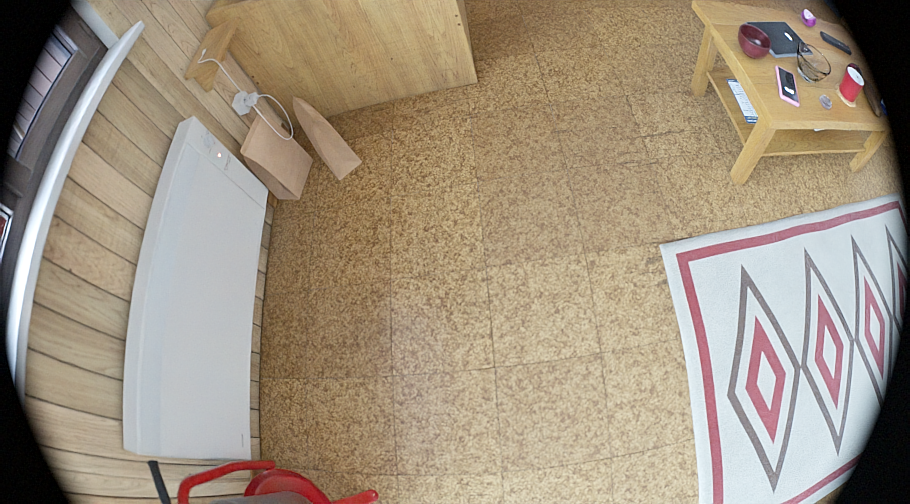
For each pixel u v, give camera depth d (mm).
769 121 810
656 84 1401
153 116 891
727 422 915
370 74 1482
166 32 901
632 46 1501
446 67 1481
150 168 889
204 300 970
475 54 1641
